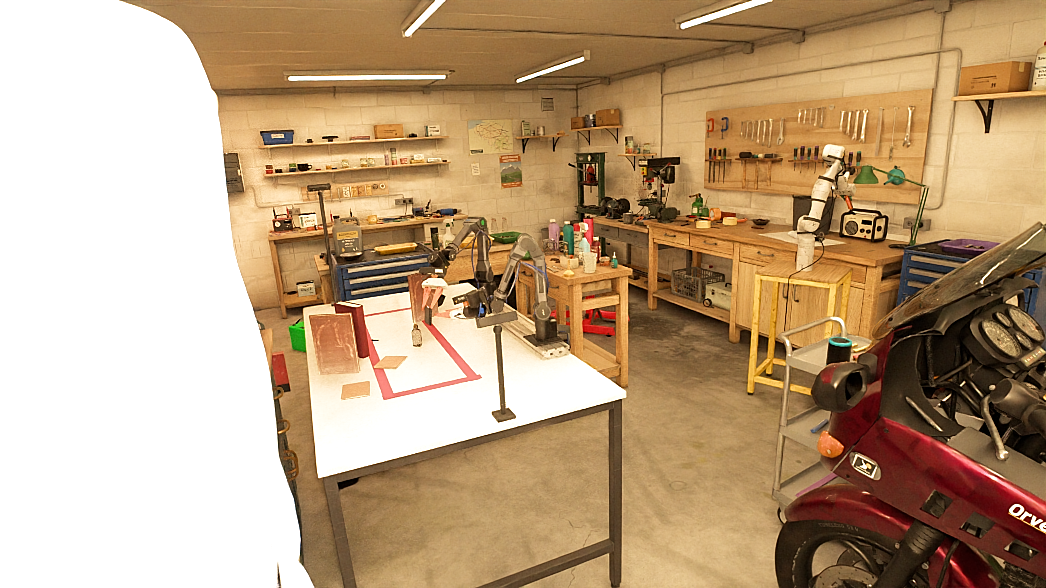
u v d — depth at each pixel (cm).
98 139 22.6
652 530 227.1
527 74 549.1
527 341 216.8
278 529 30.3
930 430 105.6
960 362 143.7
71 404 24.1
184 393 25.5
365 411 172.0
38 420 23.7
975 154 303.9
